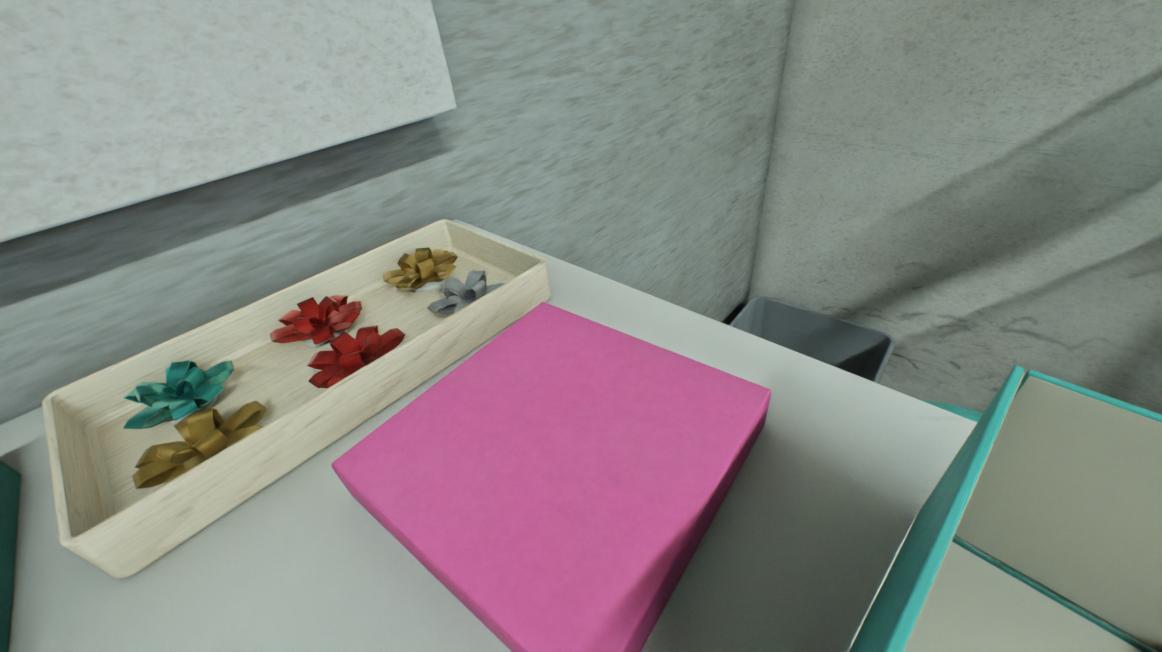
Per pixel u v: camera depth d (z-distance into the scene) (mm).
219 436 204
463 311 255
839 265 958
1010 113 676
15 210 206
